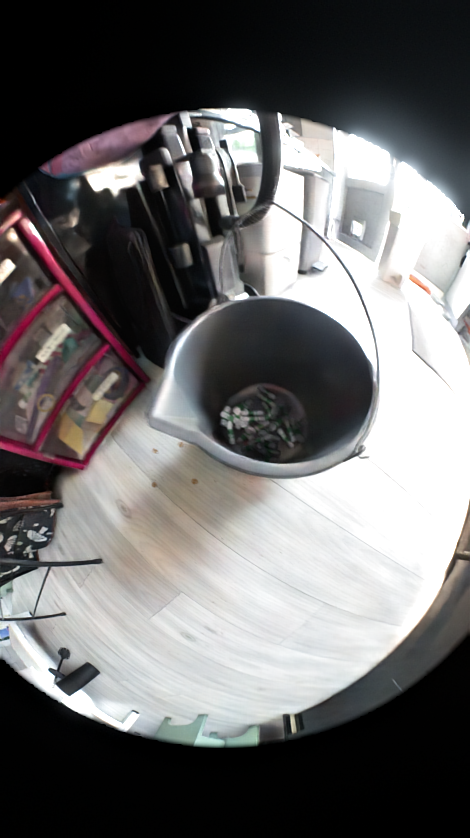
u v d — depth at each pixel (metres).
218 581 0.334
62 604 0.296
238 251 0.305
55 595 0.310
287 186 0.166
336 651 0.170
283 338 0.327
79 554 0.382
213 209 0.181
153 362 0.533
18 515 0.254
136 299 0.337
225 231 0.234
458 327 0.409
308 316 0.255
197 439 0.185
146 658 0.220
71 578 0.348
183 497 0.416
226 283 0.336
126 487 0.442
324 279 0.659
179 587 0.335
